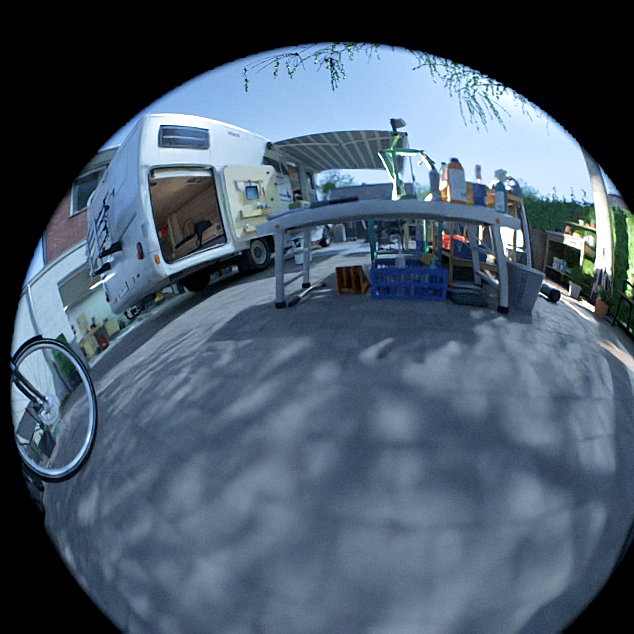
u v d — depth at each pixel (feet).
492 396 1.378
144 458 1.242
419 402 1.468
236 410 1.644
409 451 1.175
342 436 1.335
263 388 1.831
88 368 5.757
